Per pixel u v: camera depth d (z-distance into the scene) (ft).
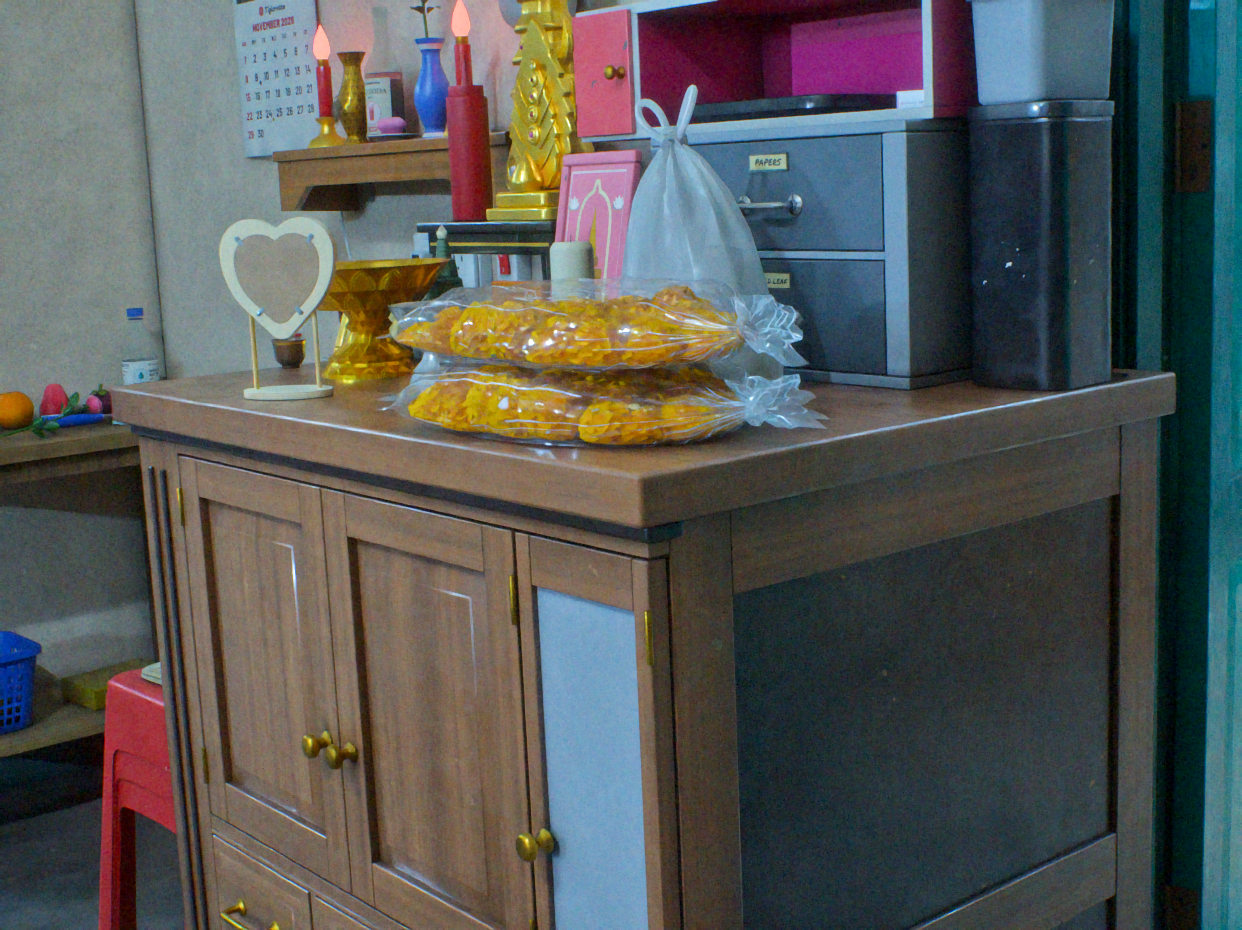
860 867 4.900
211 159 10.774
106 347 11.456
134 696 7.438
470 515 4.806
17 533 11.190
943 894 5.171
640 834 4.433
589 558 4.401
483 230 6.948
